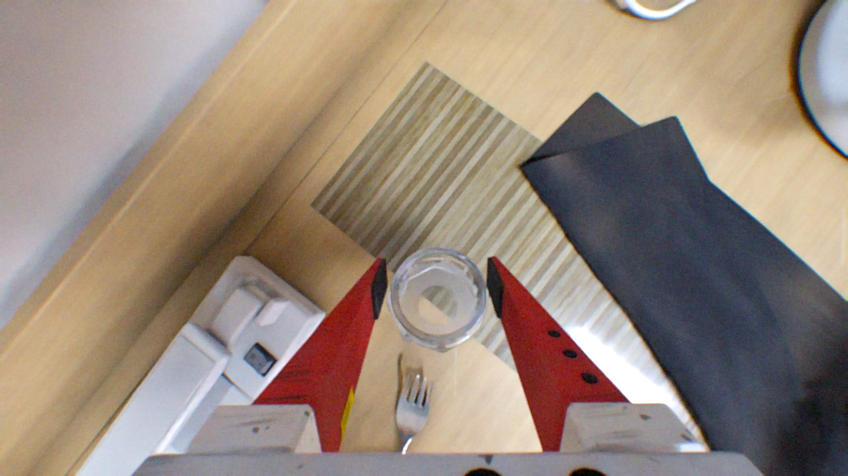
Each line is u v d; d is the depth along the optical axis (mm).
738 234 250
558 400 74
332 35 244
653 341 237
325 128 289
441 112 280
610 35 275
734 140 258
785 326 240
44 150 176
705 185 254
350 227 277
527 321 104
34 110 163
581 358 86
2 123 157
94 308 226
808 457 231
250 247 284
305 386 78
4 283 202
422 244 270
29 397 229
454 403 257
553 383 77
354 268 274
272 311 234
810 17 262
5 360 198
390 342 266
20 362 207
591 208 254
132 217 206
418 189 275
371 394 263
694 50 268
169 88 208
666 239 252
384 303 269
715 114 261
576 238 251
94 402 282
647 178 259
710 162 258
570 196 253
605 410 65
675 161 258
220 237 287
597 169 262
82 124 183
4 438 234
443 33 288
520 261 262
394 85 287
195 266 284
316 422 72
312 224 281
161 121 217
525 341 102
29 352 207
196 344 216
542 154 268
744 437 227
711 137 260
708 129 261
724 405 228
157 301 273
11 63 147
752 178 254
